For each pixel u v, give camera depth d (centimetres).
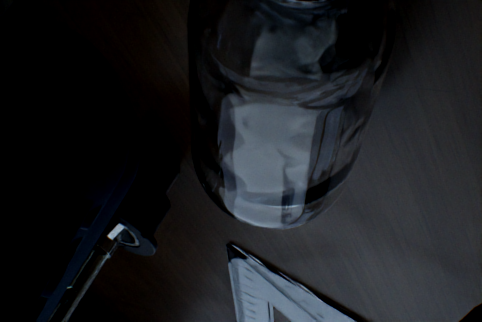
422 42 20.4
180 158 32.4
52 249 7.1
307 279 36.0
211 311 46.4
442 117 22.4
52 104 7.1
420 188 25.8
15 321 6.4
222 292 42.9
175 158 32.6
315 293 36.8
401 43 20.8
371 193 27.5
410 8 19.6
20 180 7.1
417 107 22.6
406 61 21.2
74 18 27.6
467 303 30.5
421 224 27.5
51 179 7.2
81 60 7.4
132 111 8.1
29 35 7.3
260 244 35.4
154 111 30.2
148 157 32.5
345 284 34.5
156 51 26.8
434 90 21.6
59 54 7.2
